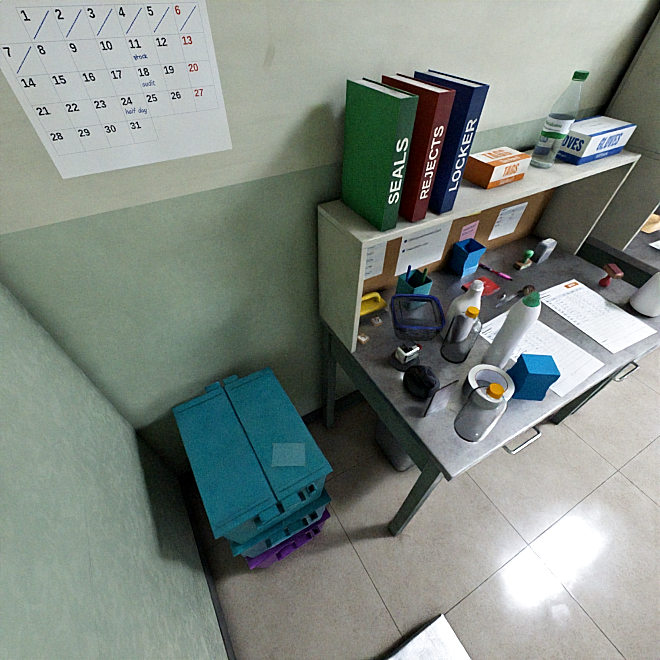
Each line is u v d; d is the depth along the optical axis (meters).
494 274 1.263
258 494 0.807
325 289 0.992
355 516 1.393
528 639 1.139
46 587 0.421
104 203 0.631
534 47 0.869
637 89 1.069
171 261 0.770
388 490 1.463
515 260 1.324
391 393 0.907
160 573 0.794
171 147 0.623
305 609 1.190
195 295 0.861
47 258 0.644
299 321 1.129
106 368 0.875
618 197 1.212
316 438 1.624
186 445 0.889
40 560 0.430
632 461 1.552
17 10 0.439
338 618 1.174
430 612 1.186
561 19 0.853
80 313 0.746
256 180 0.743
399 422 0.935
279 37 0.595
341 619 1.172
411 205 0.756
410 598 1.212
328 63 0.660
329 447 1.593
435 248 1.181
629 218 1.207
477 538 1.340
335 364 1.292
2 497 0.411
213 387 1.012
